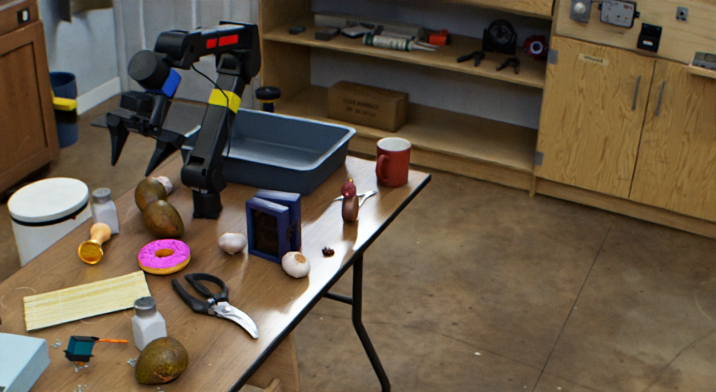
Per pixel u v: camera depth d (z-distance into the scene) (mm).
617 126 3336
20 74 3172
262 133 2167
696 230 3546
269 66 3793
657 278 3247
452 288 3075
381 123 3789
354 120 3831
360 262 2168
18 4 3031
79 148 3793
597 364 2803
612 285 3179
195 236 1805
